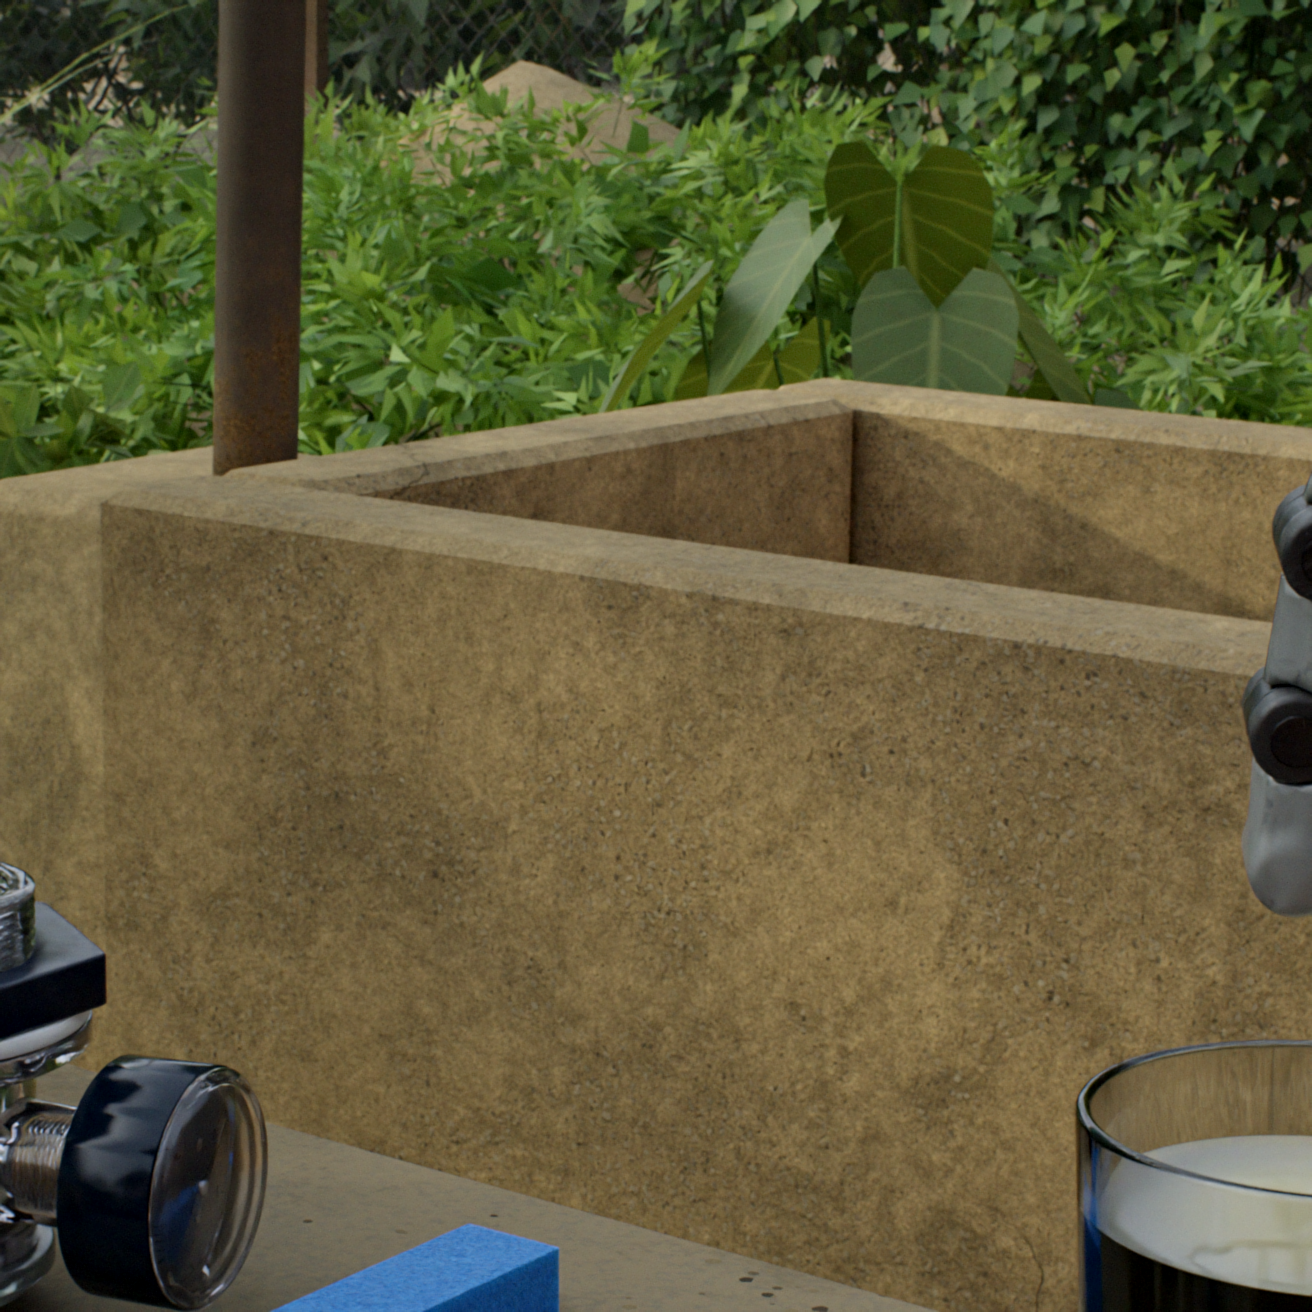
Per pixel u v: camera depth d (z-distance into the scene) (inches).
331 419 211.91
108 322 231.20
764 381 168.86
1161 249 248.56
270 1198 34.70
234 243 123.84
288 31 122.47
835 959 95.26
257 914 107.86
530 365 211.34
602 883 99.66
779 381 167.84
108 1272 30.00
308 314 241.48
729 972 97.45
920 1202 94.77
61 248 295.00
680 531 125.89
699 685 96.62
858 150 156.30
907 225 158.05
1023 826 91.11
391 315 202.01
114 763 110.59
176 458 131.98
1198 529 126.15
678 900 98.14
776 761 95.46
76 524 122.55
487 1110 103.48
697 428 126.32
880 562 134.38
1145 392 208.53
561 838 100.31
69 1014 30.78
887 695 93.02
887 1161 95.22
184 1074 30.26
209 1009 109.69
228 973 108.97
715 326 161.82
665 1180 99.88
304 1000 107.22
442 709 102.24
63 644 123.79
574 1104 101.47
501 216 263.87
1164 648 88.30
